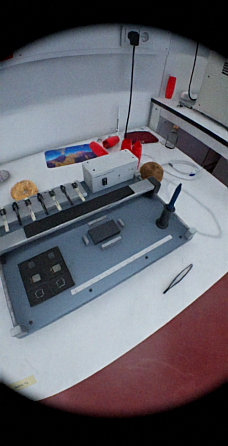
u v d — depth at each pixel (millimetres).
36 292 364
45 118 641
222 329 998
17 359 310
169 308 391
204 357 904
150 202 548
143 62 658
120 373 853
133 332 359
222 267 458
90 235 449
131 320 373
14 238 377
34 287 368
